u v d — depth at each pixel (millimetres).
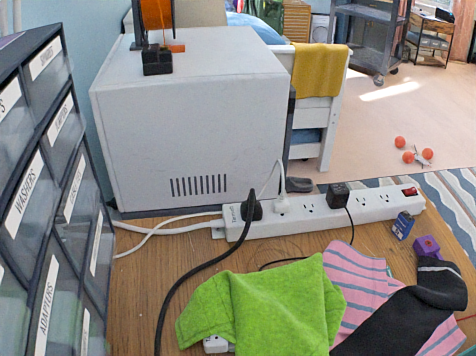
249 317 360
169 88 551
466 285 427
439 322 363
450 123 2557
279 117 622
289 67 1548
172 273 460
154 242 503
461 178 1948
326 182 1905
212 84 560
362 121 2480
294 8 3278
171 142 618
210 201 725
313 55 1483
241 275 424
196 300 393
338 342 371
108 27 1076
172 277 455
